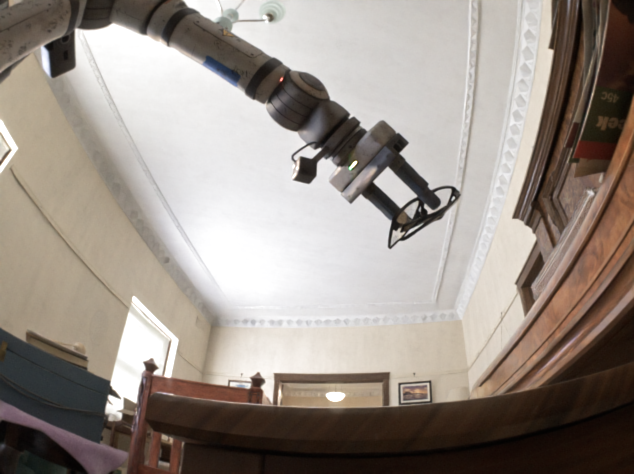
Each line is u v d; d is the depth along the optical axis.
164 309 4.540
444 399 4.656
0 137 2.010
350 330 5.585
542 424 0.122
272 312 5.655
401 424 0.135
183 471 0.143
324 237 4.150
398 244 4.181
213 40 0.431
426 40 2.317
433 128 2.933
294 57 2.514
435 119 2.860
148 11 0.402
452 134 2.959
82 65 2.452
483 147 3.027
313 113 0.468
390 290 4.975
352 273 4.686
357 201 3.680
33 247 2.377
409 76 2.574
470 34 2.210
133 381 3.773
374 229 3.999
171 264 4.687
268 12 1.713
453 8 2.080
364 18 2.233
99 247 3.318
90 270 3.148
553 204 0.919
